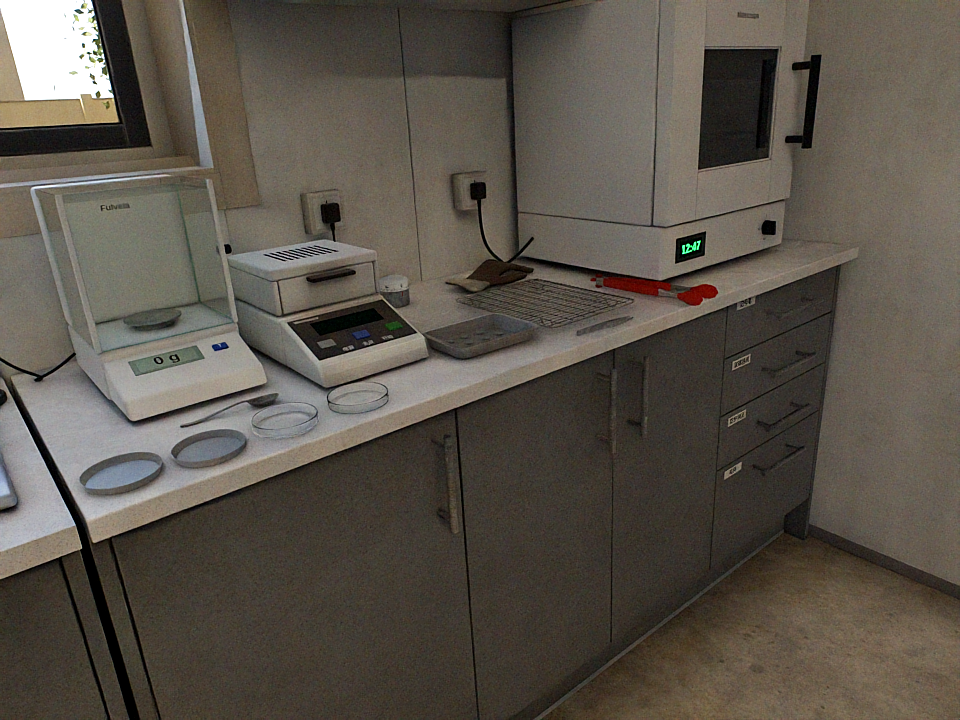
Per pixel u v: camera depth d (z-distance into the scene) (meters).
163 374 1.020
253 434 0.925
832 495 2.046
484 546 1.212
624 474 1.430
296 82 1.401
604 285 1.526
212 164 1.333
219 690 0.943
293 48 1.382
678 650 1.725
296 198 1.457
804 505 2.079
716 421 1.616
